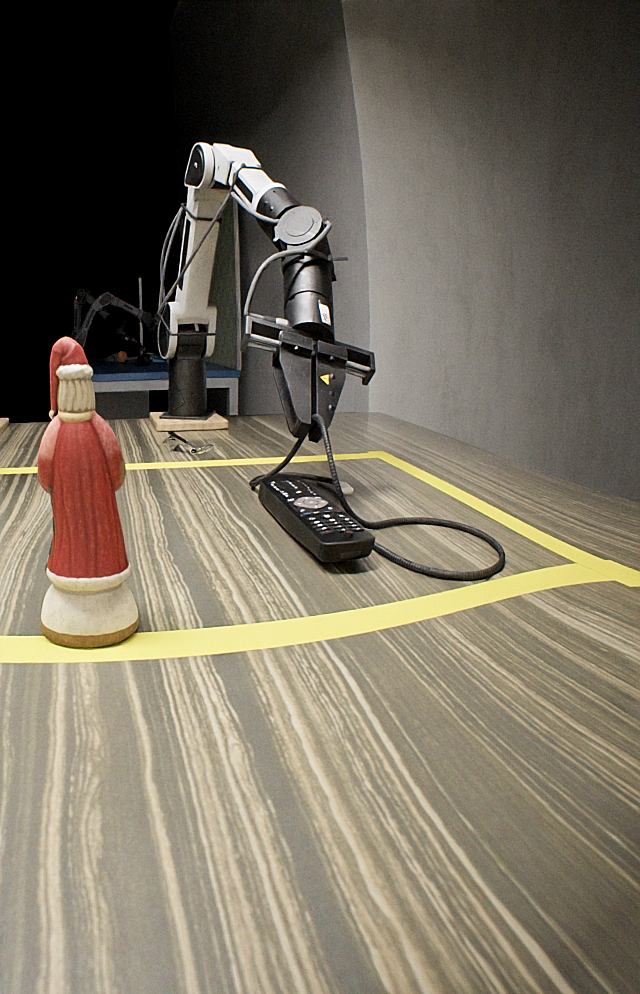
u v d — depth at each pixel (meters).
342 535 0.386
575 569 0.316
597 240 1.677
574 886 0.131
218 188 0.794
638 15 1.558
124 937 0.134
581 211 1.658
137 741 0.232
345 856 0.151
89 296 3.765
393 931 0.122
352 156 1.686
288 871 0.151
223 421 0.951
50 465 0.310
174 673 0.282
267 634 0.311
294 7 1.931
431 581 0.344
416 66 1.568
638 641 0.235
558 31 1.554
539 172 1.631
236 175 0.707
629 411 1.793
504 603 0.291
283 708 0.243
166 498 0.586
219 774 0.206
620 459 1.826
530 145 1.615
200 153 0.763
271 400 2.804
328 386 0.512
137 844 0.174
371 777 0.186
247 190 0.689
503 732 0.187
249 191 0.684
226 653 0.297
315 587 0.363
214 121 3.543
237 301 2.866
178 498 0.584
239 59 2.812
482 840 0.144
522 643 0.246
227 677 0.274
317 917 0.131
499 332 1.725
